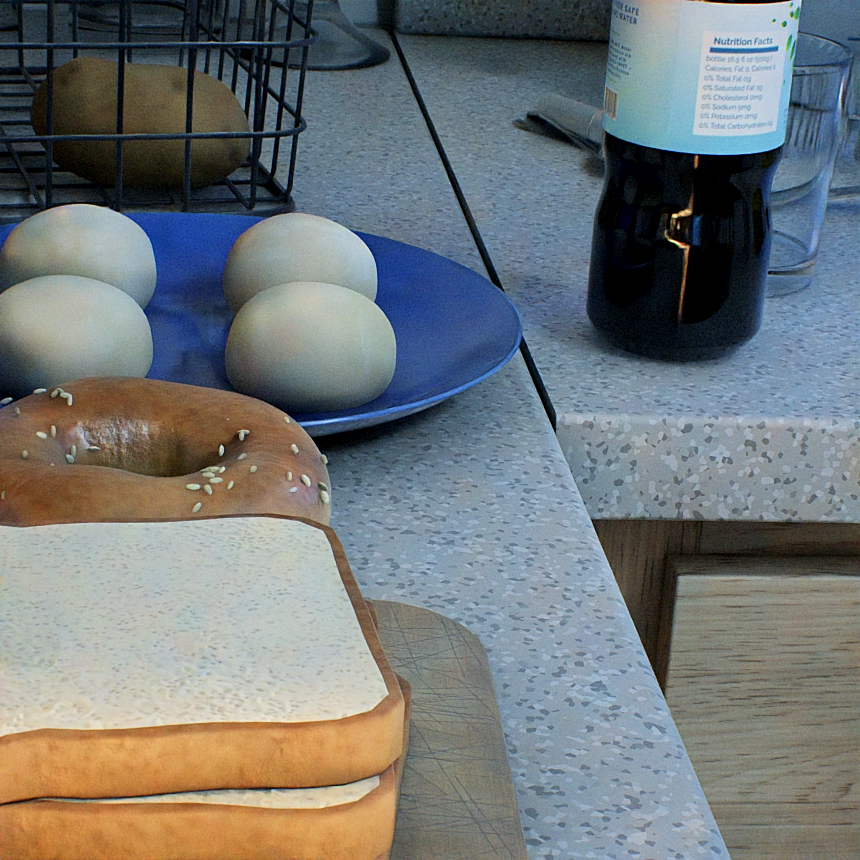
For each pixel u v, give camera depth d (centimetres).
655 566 79.7
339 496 66.0
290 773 41.6
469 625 58.5
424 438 70.8
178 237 83.9
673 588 78.2
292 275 76.0
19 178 96.3
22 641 43.8
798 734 80.6
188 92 89.0
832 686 80.0
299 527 49.7
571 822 49.7
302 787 41.8
